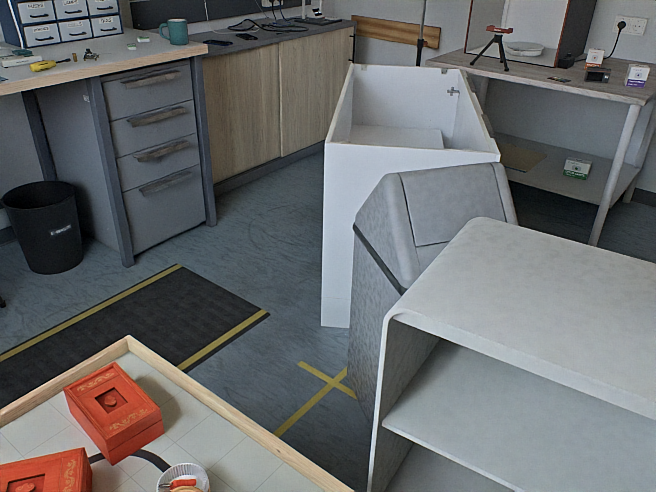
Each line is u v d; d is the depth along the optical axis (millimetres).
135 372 1237
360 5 3852
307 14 3595
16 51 2079
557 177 2968
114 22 2515
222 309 2276
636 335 824
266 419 1796
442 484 1244
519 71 2700
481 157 1776
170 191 2596
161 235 2644
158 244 2713
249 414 1813
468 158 1782
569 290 920
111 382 1122
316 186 3323
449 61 2851
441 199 1394
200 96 2520
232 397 1874
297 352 2072
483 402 1091
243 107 3107
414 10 3622
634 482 943
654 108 2939
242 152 3222
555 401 1097
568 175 2979
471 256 1005
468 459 976
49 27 2302
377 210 1442
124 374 1134
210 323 2196
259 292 2391
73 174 2595
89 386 1112
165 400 1169
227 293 2371
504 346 800
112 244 2640
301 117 3501
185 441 1080
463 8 3420
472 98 2284
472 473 1270
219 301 2322
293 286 2434
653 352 793
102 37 2491
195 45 2388
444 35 3563
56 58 2133
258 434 1067
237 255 2642
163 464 1035
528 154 3224
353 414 1822
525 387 1128
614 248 2774
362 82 2797
